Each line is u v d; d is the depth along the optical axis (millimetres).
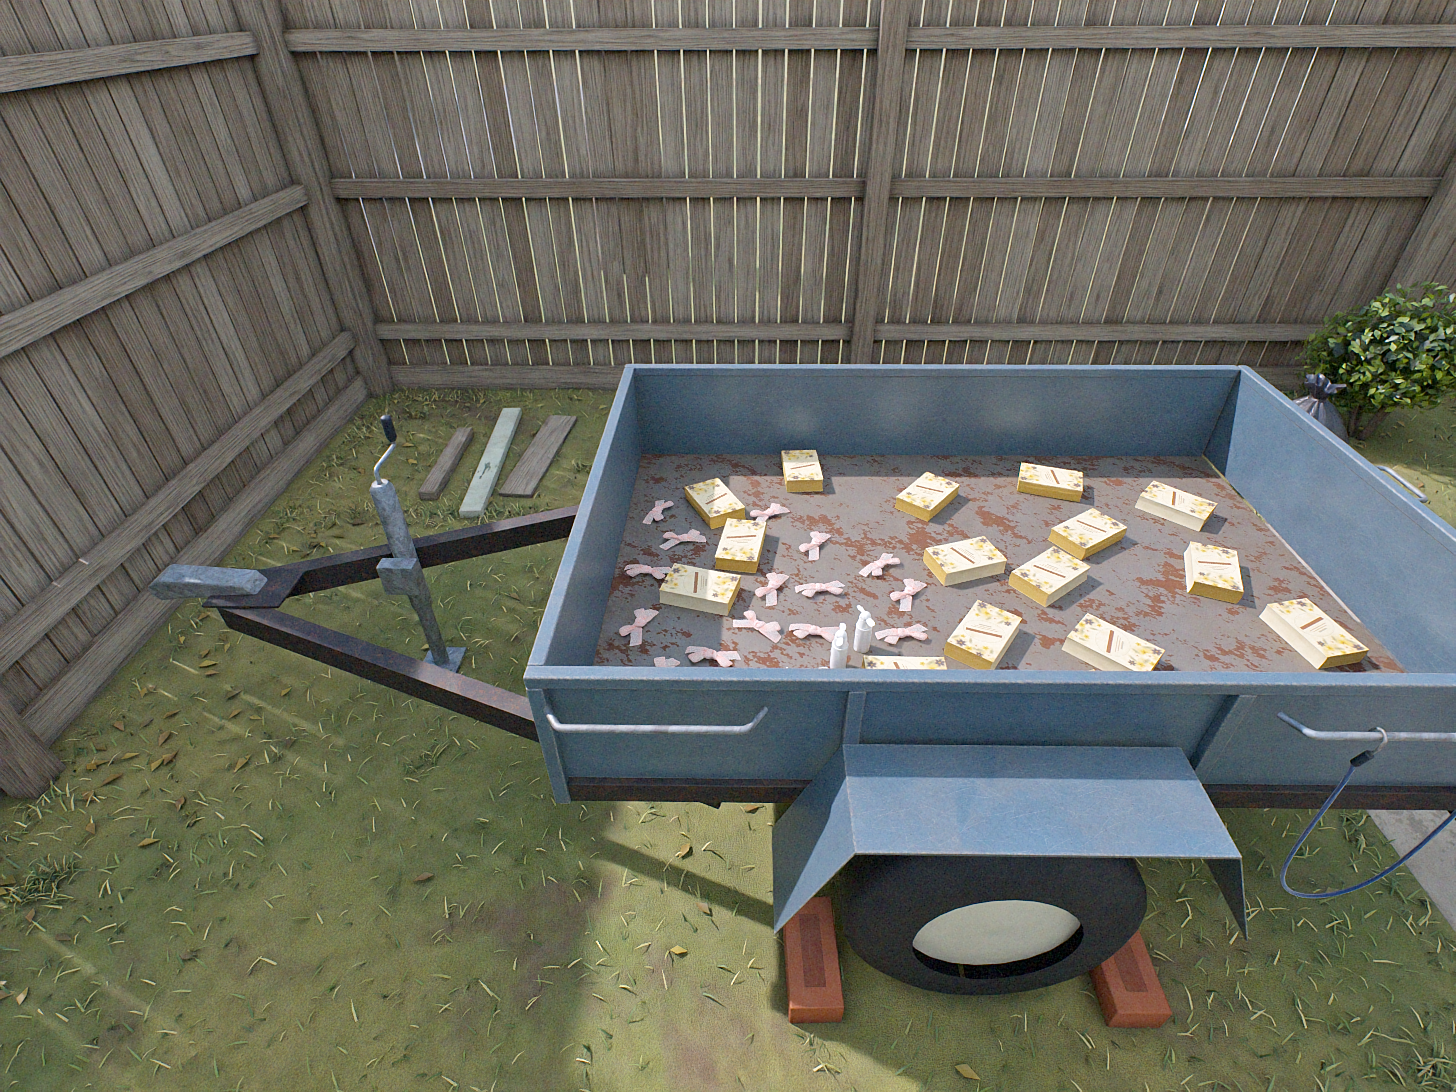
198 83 2690
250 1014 1557
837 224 3429
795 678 1236
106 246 2310
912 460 2370
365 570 2104
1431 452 3346
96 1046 1512
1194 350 3770
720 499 2126
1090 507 2157
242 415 2933
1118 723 1320
